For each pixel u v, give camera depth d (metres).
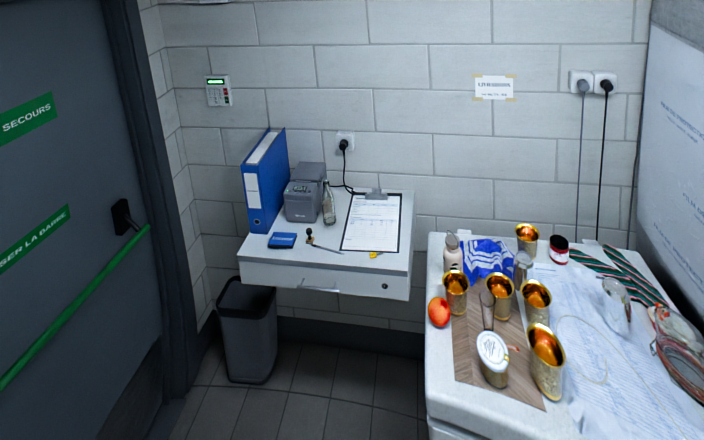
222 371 2.117
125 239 1.749
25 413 1.517
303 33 1.775
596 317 1.383
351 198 1.830
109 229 1.670
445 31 1.662
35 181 1.395
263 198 1.635
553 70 1.624
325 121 1.856
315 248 1.579
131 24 1.686
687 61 1.273
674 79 1.345
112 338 1.736
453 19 1.645
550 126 1.678
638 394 1.245
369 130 1.828
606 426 1.188
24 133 1.357
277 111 1.888
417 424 1.884
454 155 1.783
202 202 2.087
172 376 2.054
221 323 1.993
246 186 1.624
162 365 2.017
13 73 1.325
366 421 1.900
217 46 1.866
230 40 1.845
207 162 2.023
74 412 1.661
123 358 1.802
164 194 1.855
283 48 1.810
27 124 1.364
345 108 1.824
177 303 1.970
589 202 1.725
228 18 1.821
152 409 2.003
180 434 1.980
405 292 1.478
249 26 1.812
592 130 1.651
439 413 1.208
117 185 1.707
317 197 1.729
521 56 1.632
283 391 2.012
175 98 1.971
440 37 1.672
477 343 1.243
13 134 1.329
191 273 2.062
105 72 1.661
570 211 1.749
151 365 1.951
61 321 1.419
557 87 1.637
